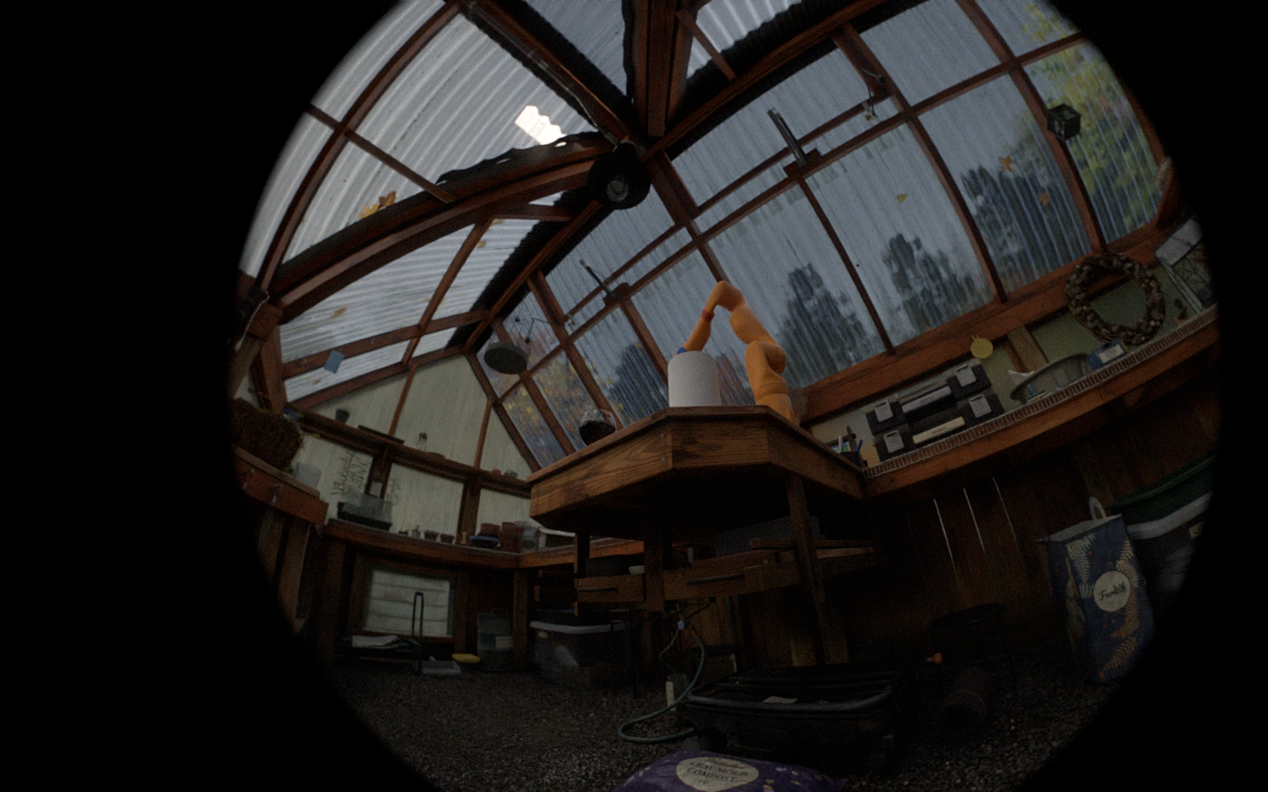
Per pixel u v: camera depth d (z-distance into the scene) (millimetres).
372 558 1550
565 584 2570
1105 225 1136
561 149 1535
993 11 961
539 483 793
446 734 678
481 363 2891
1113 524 593
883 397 1660
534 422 2856
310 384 1499
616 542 1571
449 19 898
